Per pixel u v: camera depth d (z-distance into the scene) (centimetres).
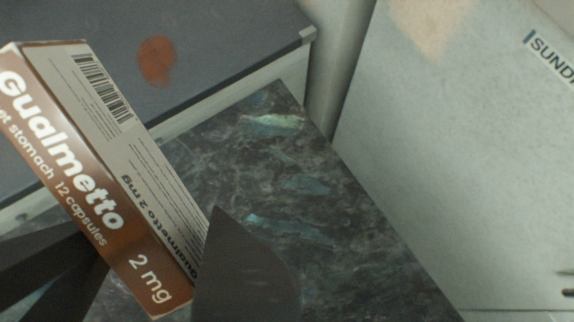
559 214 48.3
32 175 60.4
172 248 11.9
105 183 10.9
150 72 66.2
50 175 10.8
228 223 11.9
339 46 68.6
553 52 38.0
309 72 86.0
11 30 70.1
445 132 60.0
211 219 12.4
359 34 69.0
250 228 42.3
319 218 42.5
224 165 44.9
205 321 6.8
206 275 8.2
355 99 81.1
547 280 57.0
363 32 69.2
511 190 53.7
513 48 41.7
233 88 70.6
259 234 42.1
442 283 91.4
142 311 39.7
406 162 75.9
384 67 65.4
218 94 69.5
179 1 71.3
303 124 46.4
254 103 47.6
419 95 60.9
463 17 45.4
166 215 12.5
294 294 7.2
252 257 9.0
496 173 54.6
